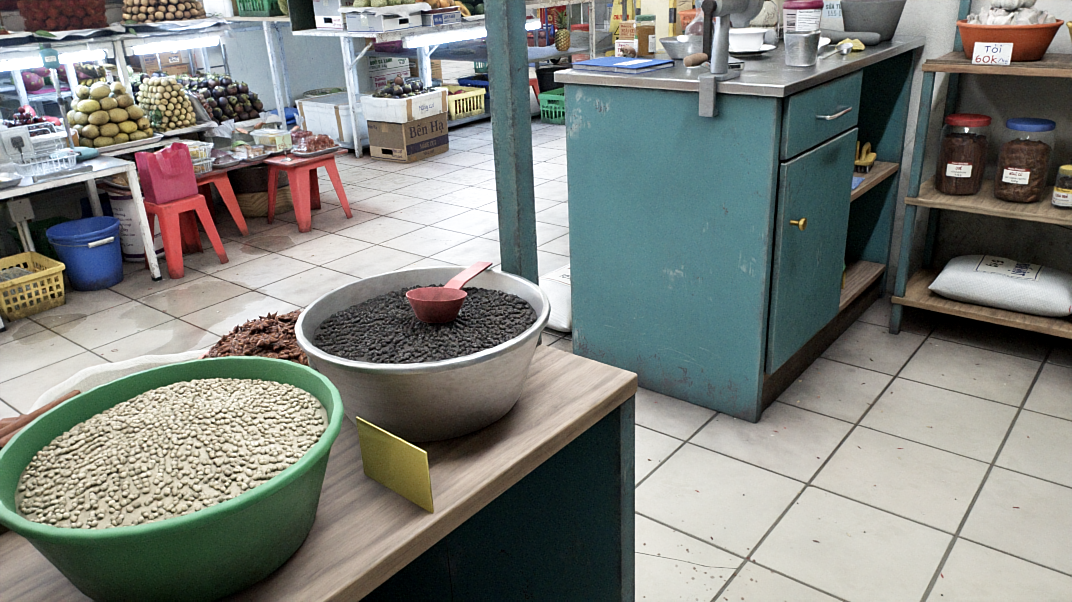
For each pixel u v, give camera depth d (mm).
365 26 4617
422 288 783
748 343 1977
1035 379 2182
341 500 658
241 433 582
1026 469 1819
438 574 1142
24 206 3091
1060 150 2308
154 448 555
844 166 2097
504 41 761
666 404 2149
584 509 907
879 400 2118
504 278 841
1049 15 2069
